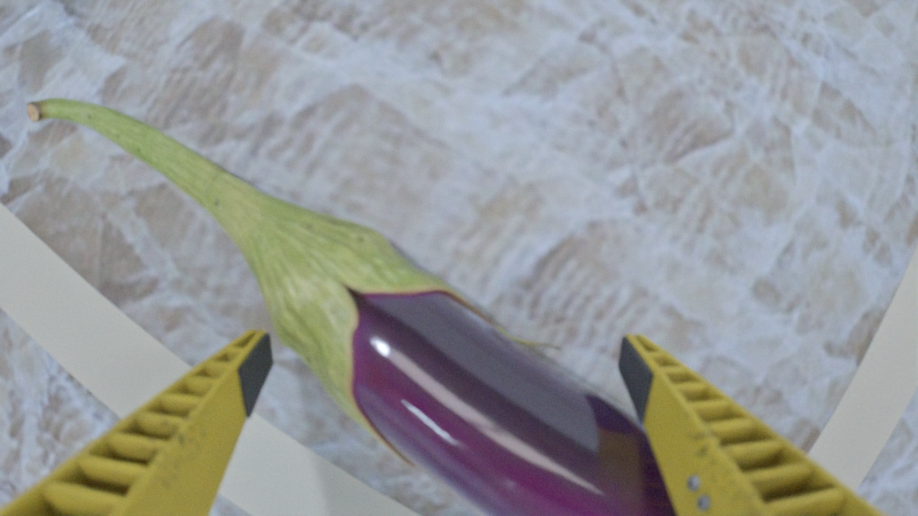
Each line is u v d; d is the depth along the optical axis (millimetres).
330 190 147
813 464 72
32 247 148
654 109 146
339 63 146
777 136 146
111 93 146
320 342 115
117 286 148
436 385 111
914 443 150
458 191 147
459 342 115
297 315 115
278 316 117
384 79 146
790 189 146
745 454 80
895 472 150
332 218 125
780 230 147
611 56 145
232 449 103
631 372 122
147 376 149
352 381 114
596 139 146
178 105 146
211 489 91
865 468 150
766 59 145
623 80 145
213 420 95
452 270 148
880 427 149
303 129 146
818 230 147
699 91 145
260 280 122
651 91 146
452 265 148
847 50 144
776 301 148
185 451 82
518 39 145
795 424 149
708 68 145
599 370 149
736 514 70
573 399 115
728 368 149
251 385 114
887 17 144
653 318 148
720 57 145
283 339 123
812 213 147
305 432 150
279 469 150
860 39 144
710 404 95
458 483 112
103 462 71
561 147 146
